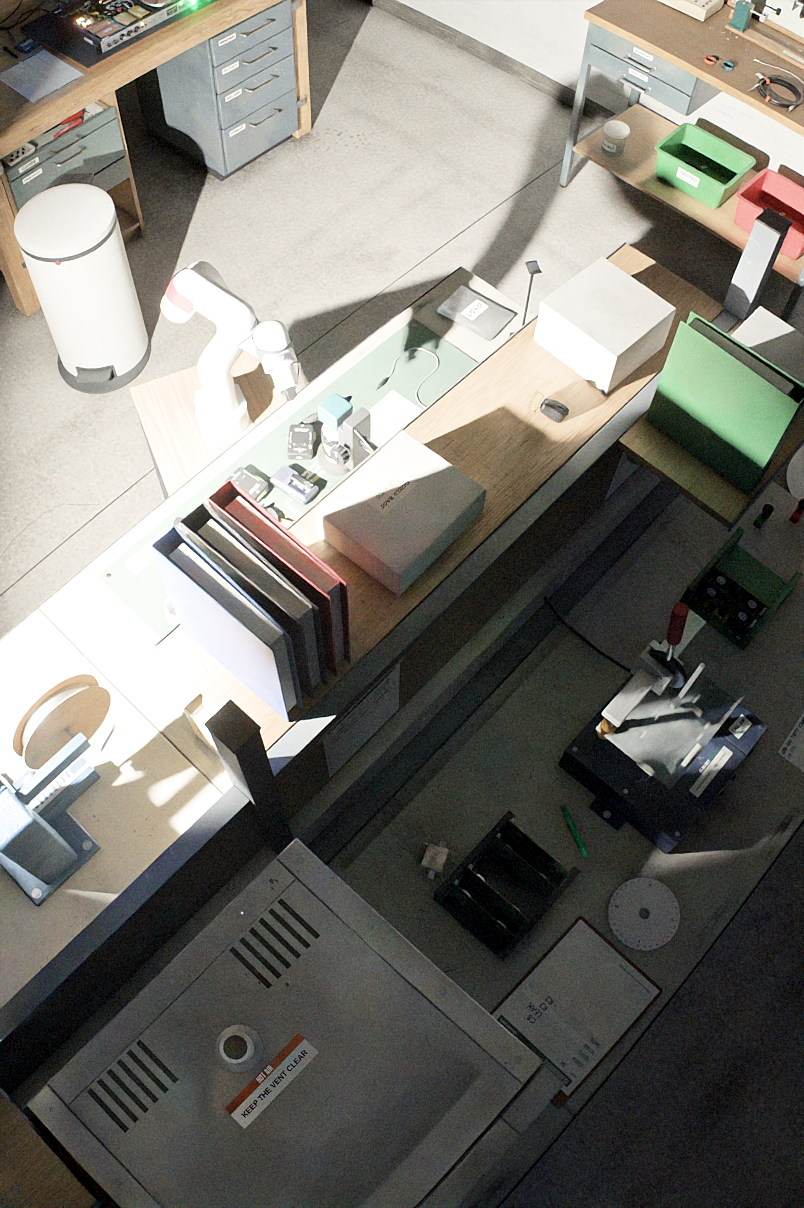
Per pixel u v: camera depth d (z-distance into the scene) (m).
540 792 2.130
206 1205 1.260
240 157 4.167
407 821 2.092
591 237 4.167
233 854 1.813
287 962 1.423
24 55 3.304
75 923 1.965
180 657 1.747
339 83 4.626
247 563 1.510
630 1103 2.638
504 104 4.585
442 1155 1.305
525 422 2.004
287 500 2.440
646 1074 2.676
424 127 4.478
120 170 3.717
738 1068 2.684
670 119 4.250
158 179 4.266
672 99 3.545
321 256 4.056
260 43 3.785
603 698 2.233
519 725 2.198
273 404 2.699
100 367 3.638
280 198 4.218
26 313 3.851
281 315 3.899
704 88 3.518
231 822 1.635
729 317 2.165
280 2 3.713
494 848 2.039
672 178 3.975
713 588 2.263
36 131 3.247
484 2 4.476
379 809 2.102
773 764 2.172
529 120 4.533
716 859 2.071
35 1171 1.350
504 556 1.891
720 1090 2.655
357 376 2.623
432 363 2.651
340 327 3.878
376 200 4.226
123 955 1.687
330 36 4.823
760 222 1.940
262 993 1.401
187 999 1.392
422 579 1.833
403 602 1.811
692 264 4.120
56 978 1.488
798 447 2.000
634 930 1.988
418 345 2.679
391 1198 1.276
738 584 2.256
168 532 1.523
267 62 3.889
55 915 1.970
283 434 2.530
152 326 3.858
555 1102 1.836
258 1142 1.304
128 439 3.605
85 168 3.573
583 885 2.040
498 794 2.125
